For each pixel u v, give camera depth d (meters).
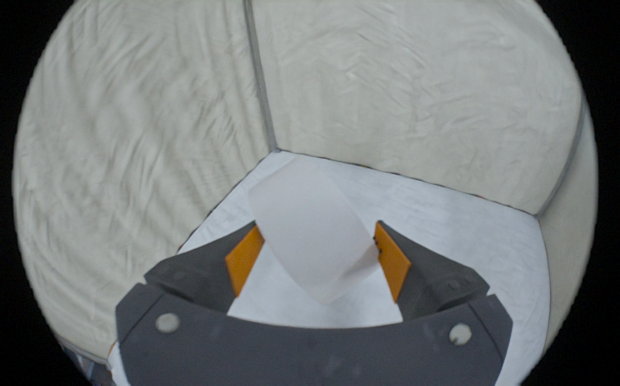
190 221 0.466
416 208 0.466
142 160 0.303
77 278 0.119
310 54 0.453
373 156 0.587
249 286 0.357
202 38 0.328
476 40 0.202
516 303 0.156
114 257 0.237
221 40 0.381
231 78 0.469
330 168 0.639
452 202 0.457
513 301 0.167
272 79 0.564
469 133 0.366
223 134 0.517
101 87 0.156
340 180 0.588
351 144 0.599
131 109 0.242
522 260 0.229
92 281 0.162
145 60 0.227
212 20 0.324
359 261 0.097
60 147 0.096
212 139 0.485
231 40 0.415
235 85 0.493
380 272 0.352
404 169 0.557
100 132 0.188
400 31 0.303
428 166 0.502
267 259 0.407
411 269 0.060
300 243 0.093
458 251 0.340
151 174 0.333
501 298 0.197
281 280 0.366
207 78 0.400
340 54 0.417
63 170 0.111
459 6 0.166
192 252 0.066
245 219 0.505
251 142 0.641
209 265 0.059
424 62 0.326
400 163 0.556
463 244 0.349
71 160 0.130
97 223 0.201
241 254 0.082
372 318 0.280
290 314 0.307
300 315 0.304
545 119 0.152
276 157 0.725
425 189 0.514
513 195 0.356
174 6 0.207
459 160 0.430
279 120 0.672
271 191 0.112
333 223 0.095
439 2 0.192
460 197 0.465
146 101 0.270
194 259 0.061
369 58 0.393
